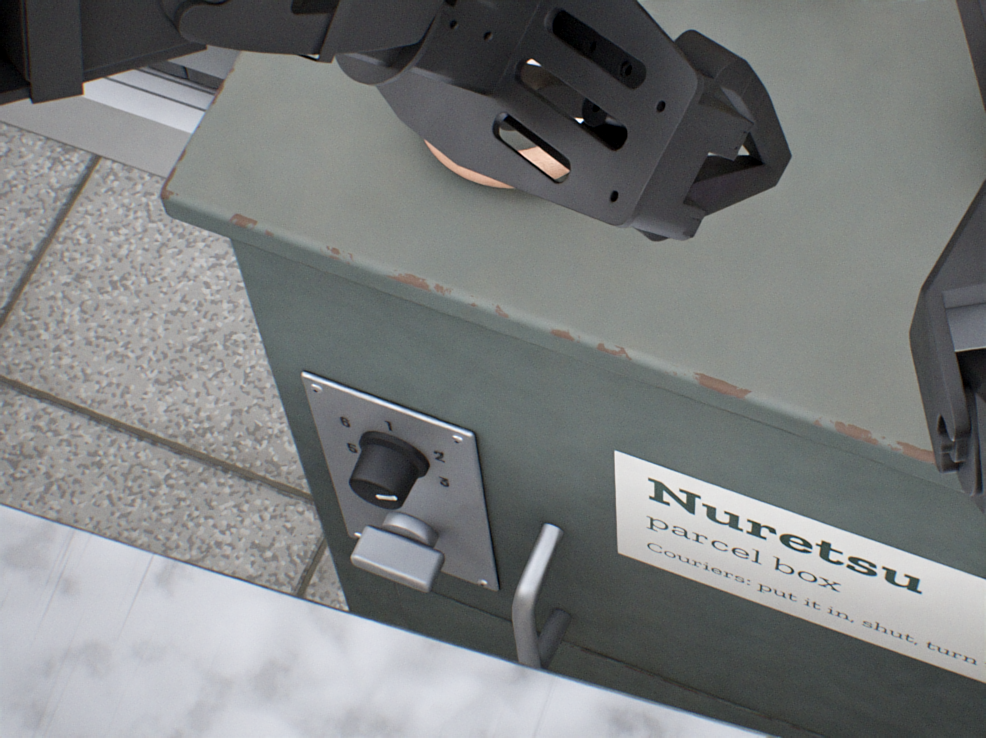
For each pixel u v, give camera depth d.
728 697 1.039
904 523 0.809
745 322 0.755
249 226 0.777
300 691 0.756
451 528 0.981
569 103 0.634
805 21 0.819
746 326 0.754
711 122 0.526
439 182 0.784
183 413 1.540
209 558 1.485
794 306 0.758
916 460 0.732
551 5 0.554
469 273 0.765
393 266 0.767
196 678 0.758
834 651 0.940
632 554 0.932
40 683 0.756
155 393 1.548
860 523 0.823
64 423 1.536
